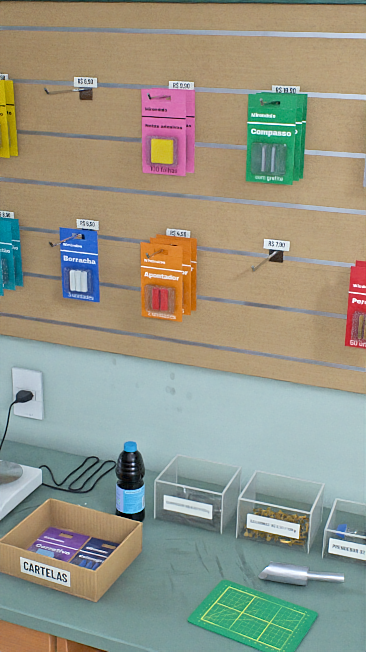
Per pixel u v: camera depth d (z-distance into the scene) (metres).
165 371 1.794
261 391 1.725
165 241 1.632
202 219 1.638
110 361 1.837
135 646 1.321
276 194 1.570
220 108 1.560
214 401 1.772
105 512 1.686
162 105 1.507
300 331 1.632
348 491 1.721
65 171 1.715
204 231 1.644
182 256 1.630
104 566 1.425
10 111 1.710
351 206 1.526
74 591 1.430
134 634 1.344
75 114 1.670
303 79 1.491
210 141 1.586
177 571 1.505
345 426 1.681
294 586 1.472
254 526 1.590
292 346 1.648
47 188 1.742
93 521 1.588
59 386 1.906
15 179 1.763
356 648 1.325
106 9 1.584
